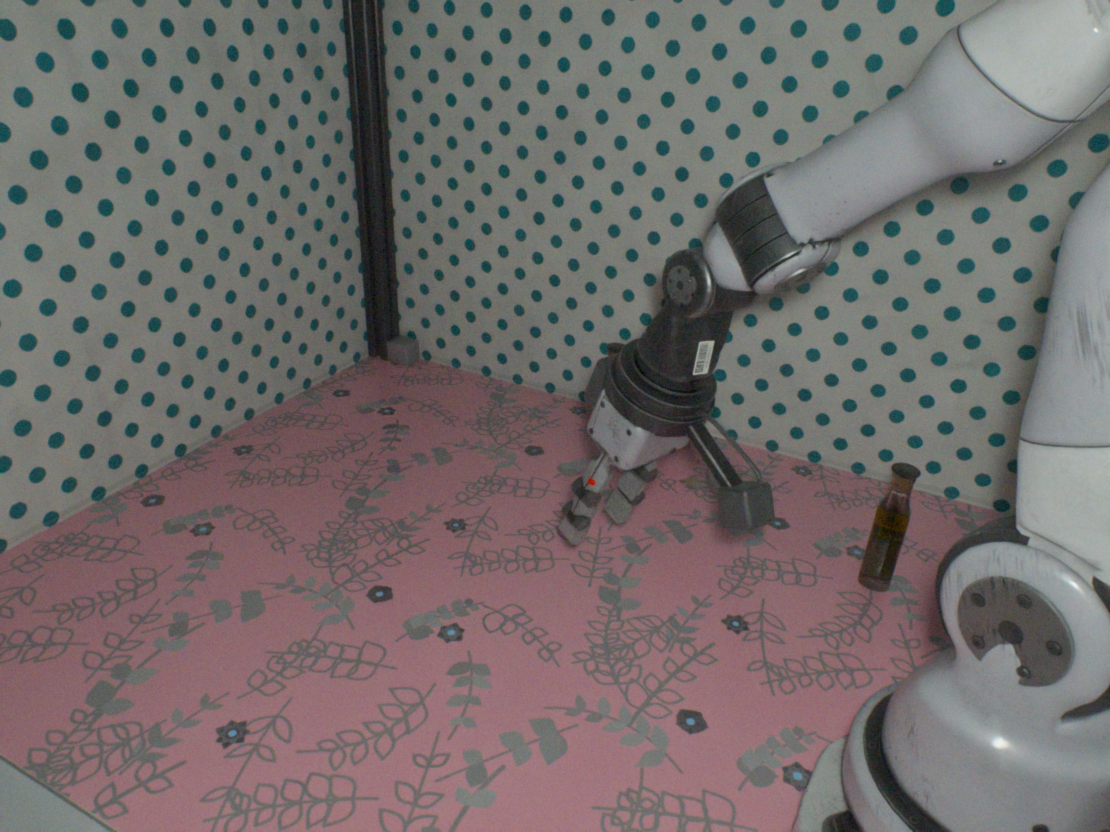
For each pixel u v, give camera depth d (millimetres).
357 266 935
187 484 727
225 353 787
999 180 640
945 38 290
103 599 588
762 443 830
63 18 574
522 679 538
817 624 599
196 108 690
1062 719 303
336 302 917
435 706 514
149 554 637
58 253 612
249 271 789
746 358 800
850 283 725
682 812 455
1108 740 302
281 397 874
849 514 732
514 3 761
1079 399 265
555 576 635
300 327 874
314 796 453
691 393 465
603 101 761
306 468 760
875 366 745
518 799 458
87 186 620
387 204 912
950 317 698
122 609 580
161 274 699
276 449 788
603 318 856
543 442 825
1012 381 696
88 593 593
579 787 466
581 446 821
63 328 630
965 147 289
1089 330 258
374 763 475
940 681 333
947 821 334
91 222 630
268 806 447
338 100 842
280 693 518
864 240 705
